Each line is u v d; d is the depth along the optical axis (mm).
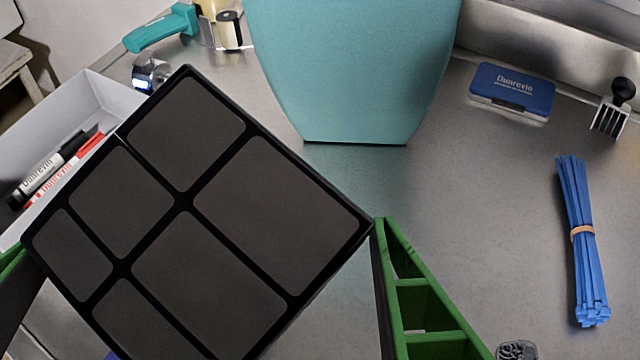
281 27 401
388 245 104
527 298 404
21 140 530
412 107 470
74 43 1413
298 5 381
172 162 97
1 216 511
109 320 88
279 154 98
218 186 96
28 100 2019
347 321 407
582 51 545
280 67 440
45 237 92
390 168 520
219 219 94
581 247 407
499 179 499
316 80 452
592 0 520
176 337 87
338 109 487
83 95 591
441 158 525
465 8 605
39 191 508
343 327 404
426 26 382
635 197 465
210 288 90
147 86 602
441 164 519
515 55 611
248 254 92
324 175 521
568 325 381
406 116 484
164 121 99
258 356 87
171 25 700
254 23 400
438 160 523
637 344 356
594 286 377
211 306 89
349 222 94
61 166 559
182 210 94
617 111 502
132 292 89
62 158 549
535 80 579
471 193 489
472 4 595
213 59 685
